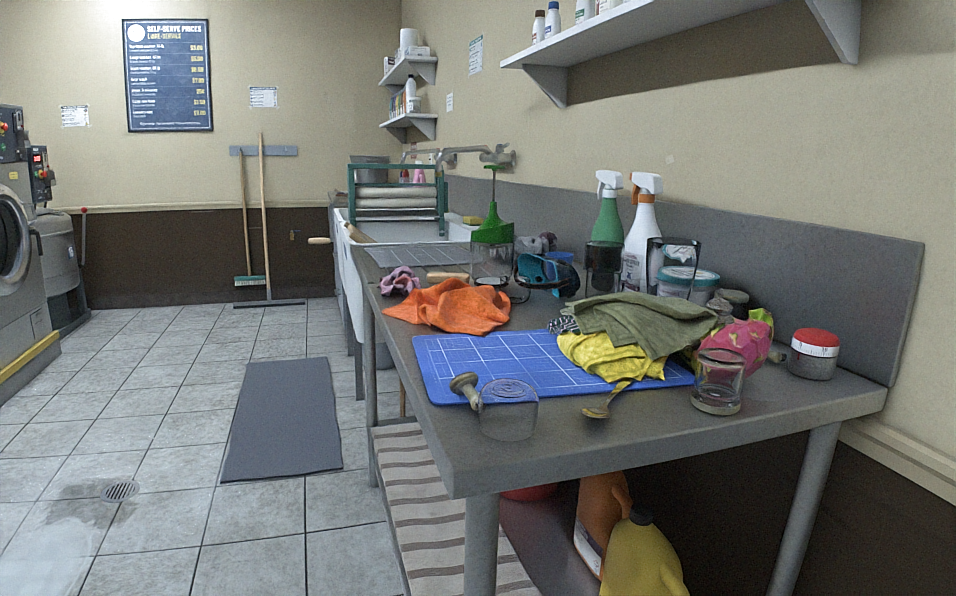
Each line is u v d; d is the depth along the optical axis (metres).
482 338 0.819
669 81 1.074
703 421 0.571
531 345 0.791
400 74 3.475
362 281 1.296
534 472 0.504
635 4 0.878
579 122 1.455
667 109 1.088
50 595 1.255
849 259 0.700
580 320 0.719
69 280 3.264
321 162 4.125
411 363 0.724
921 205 0.603
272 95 3.901
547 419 0.574
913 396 0.624
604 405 0.596
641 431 0.550
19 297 2.564
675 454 0.553
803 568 0.795
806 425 0.609
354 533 1.620
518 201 1.891
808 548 0.787
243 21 3.712
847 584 0.712
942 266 0.581
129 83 3.584
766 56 0.825
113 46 3.494
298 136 4.028
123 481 1.809
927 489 0.593
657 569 0.849
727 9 0.844
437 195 2.393
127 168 3.726
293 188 4.112
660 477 1.181
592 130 1.391
